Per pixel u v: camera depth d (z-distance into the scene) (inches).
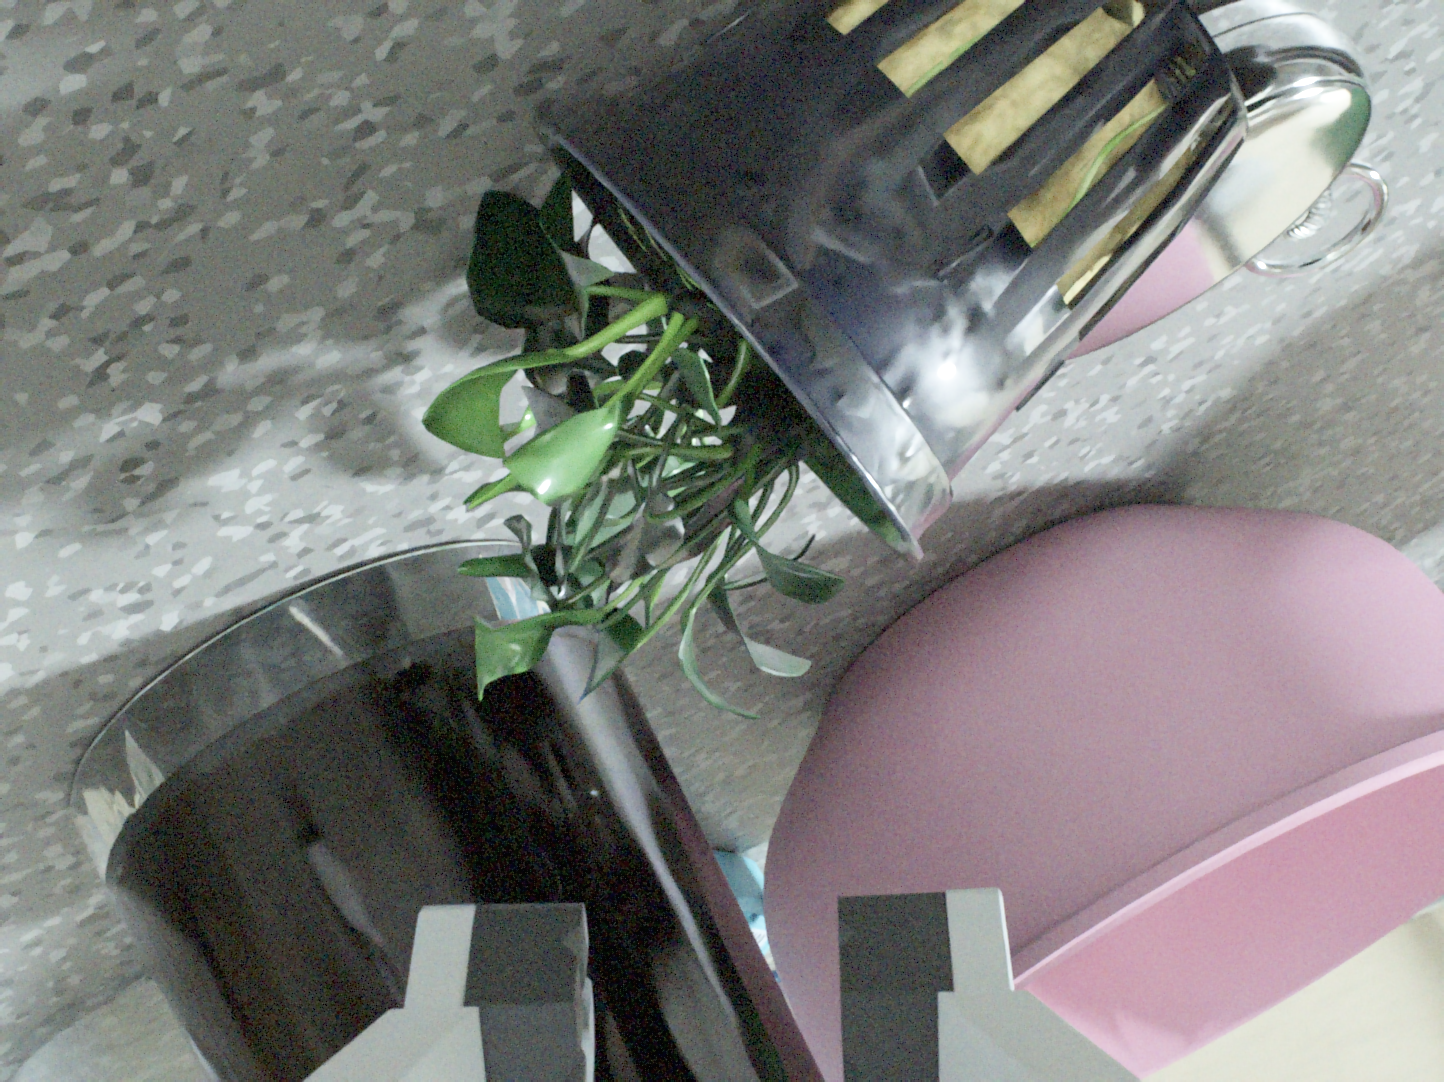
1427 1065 30.91
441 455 13.67
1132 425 17.42
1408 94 15.34
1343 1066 30.75
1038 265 10.88
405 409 13.15
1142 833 16.22
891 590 17.83
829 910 17.33
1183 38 10.91
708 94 10.94
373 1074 10.15
